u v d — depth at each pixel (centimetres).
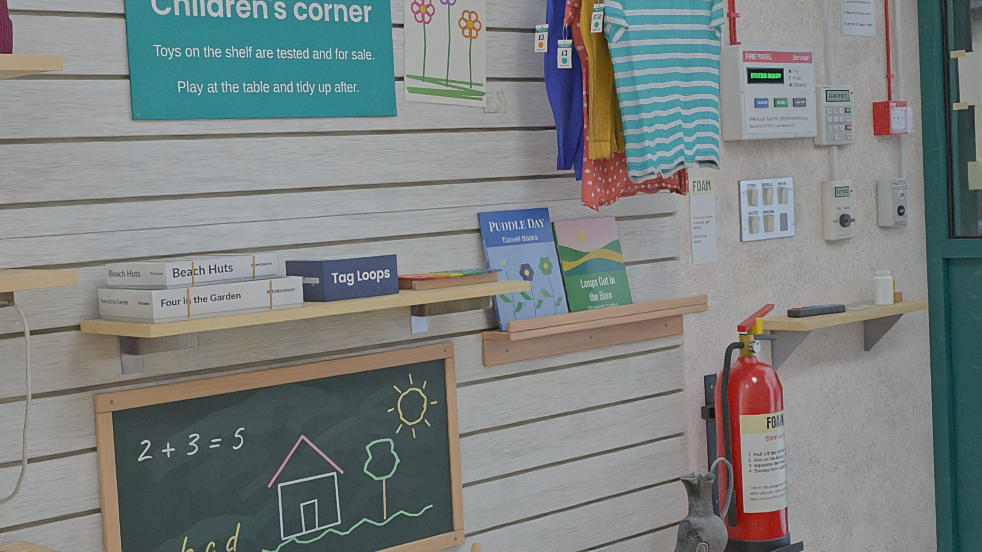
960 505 422.8
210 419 261.8
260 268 248.0
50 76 243.5
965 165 435.3
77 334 245.9
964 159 435.4
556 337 318.8
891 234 409.3
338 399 280.4
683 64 307.7
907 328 415.1
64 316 244.3
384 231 288.7
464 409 302.9
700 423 355.6
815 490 386.9
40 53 241.1
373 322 287.1
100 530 249.0
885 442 408.4
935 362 421.6
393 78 288.9
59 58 213.6
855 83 397.2
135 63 251.7
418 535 293.8
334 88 279.5
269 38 269.6
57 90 243.1
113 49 249.7
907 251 414.7
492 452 308.2
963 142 435.2
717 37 314.3
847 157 395.1
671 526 348.0
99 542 248.9
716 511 359.3
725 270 361.4
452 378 298.7
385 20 287.4
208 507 261.7
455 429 299.4
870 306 384.9
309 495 276.1
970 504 420.5
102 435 247.4
